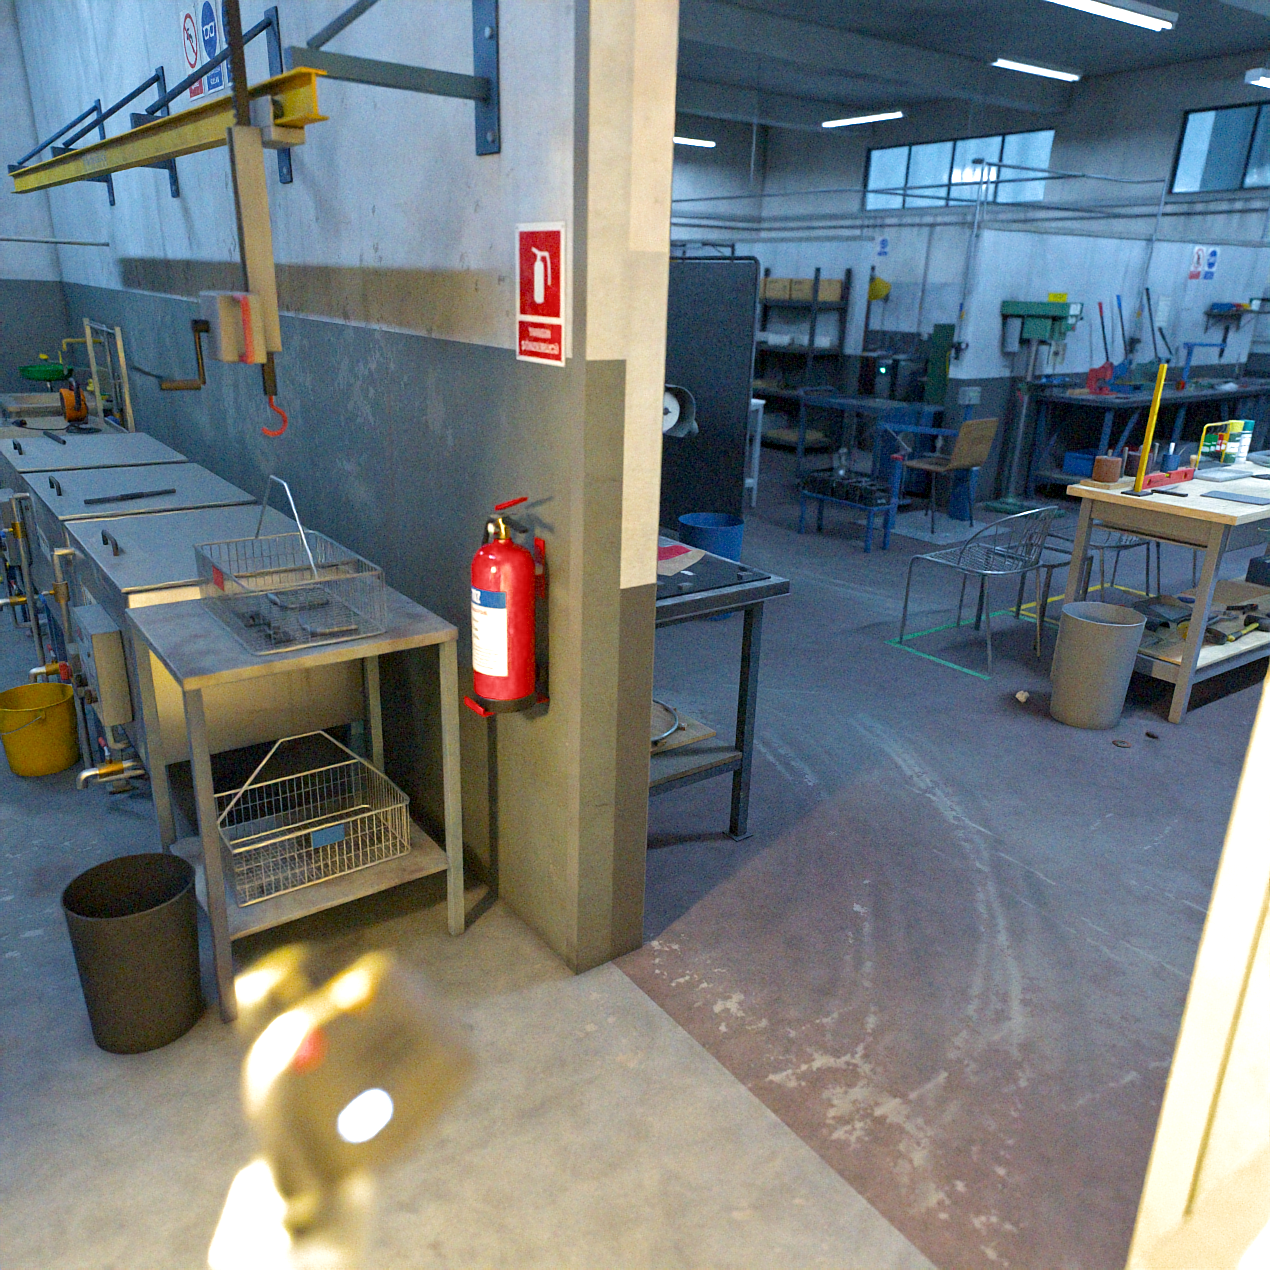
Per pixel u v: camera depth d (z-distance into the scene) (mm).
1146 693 4493
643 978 2562
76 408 5077
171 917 2223
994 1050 2366
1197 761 3858
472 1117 2132
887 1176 2027
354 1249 505
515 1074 2246
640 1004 2471
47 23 5598
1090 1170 2063
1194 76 11900
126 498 3456
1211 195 11900
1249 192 11591
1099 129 12834
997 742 3959
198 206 4028
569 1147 2066
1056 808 3472
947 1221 1938
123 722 2715
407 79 2071
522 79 2082
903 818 3370
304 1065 427
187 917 2273
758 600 2884
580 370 2086
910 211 15156
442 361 2586
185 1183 1971
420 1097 446
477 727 2797
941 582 6084
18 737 3423
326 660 2256
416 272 2616
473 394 2483
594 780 2411
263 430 2296
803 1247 1875
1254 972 1195
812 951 2686
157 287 4775
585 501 2166
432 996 482
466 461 2575
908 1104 2203
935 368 8851
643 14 1931
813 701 4290
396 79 2058
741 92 13938
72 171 3835
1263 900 1168
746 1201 1961
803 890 2953
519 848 2713
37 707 3615
